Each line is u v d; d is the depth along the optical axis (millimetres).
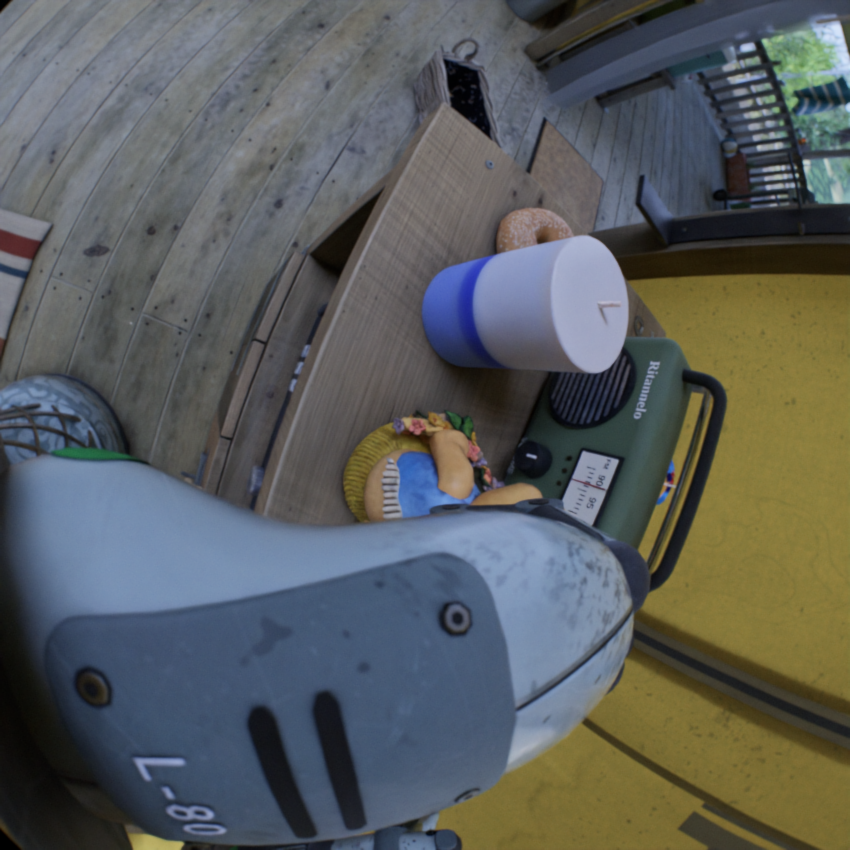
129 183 620
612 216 1620
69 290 595
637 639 425
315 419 226
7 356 520
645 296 590
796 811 146
